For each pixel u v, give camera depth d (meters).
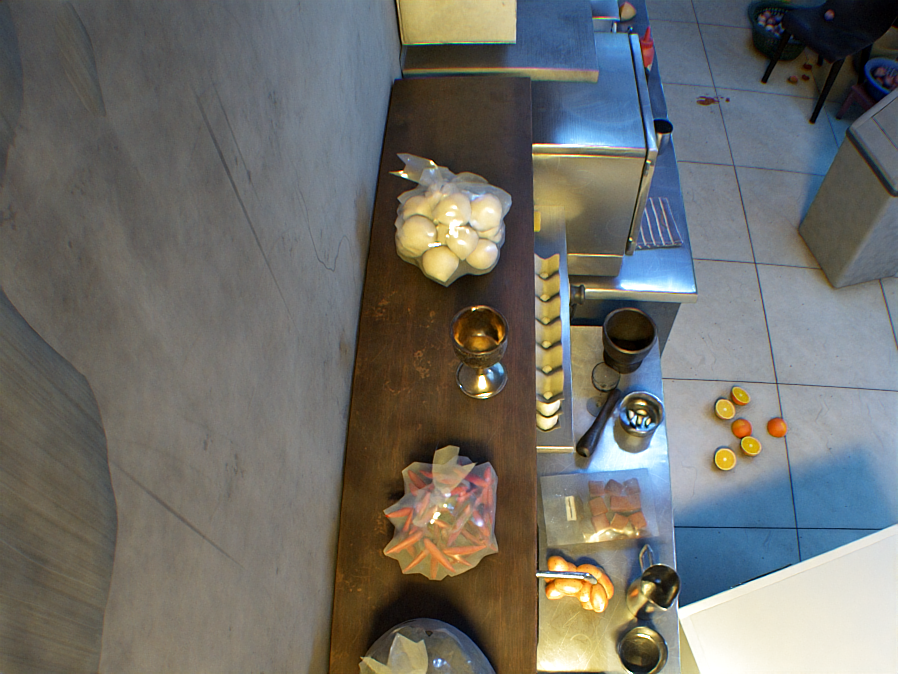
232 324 0.500
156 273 0.377
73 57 0.268
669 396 2.665
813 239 2.827
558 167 1.441
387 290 0.957
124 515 0.356
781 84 3.263
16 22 0.231
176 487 0.420
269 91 0.532
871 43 2.823
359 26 0.835
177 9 0.357
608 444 1.731
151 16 0.330
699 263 2.865
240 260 0.507
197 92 0.400
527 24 1.230
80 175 0.289
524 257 0.971
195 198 0.418
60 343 0.289
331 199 0.766
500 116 1.067
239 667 0.528
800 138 3.128
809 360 2.715
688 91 3.226
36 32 0.242
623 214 1.575
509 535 0.844
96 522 0.323
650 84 2.086
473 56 1.197
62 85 0.264
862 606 1.633
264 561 0.589
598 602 1.562
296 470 0.681
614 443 1.732
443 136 1.053
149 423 0.381
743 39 3.387
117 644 0.347
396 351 0.925
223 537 0.498
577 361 1.805
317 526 0.763
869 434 2.611
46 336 0.277
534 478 0.867
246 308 0.527
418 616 0.815
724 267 2.859
